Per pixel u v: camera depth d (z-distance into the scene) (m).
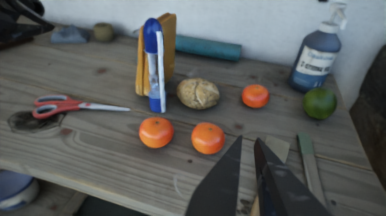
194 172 0.393
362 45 0.660
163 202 0.348
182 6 0.737
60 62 0.661
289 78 0.637
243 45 0.758
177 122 0.491
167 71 0.568
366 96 0.675
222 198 0.091
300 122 0.520
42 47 0.728
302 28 0.676
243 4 0.682
